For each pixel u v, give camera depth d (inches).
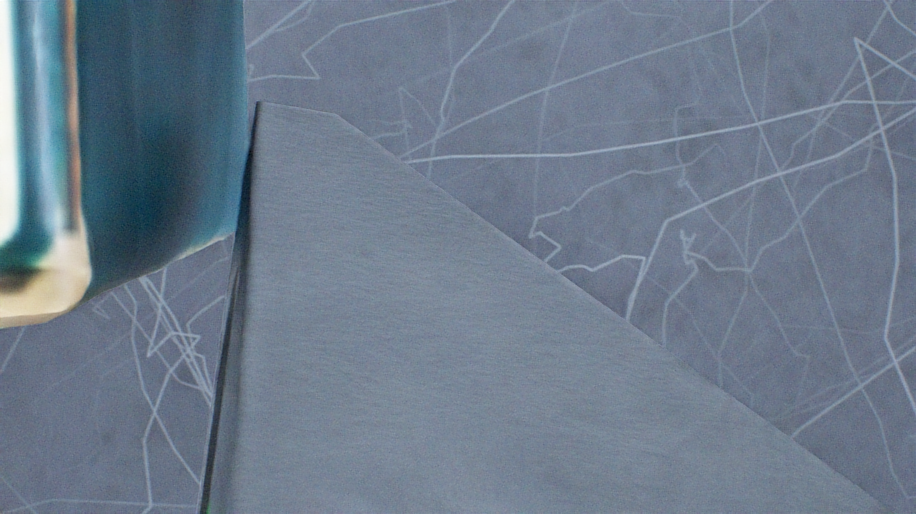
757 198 13.74
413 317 3.94
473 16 13.90
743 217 13.73
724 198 13.74
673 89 13.82
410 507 3.34
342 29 13.91
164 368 13.71
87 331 13.74
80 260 3.20
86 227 3.23
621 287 13.70
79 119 3.21
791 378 13.61
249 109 13.87
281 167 4.47
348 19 13.91
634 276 13.70
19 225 3.17
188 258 13.78
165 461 13.64
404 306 3.98
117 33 3.54
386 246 4.21
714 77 13.82
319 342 3.78
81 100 3.23
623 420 3.73
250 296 3.89
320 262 4.08
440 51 13.88
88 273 3.22
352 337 3.82
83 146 3.23
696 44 13.85
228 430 3.65
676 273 13.70
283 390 3.59
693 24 13.86
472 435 3.58
